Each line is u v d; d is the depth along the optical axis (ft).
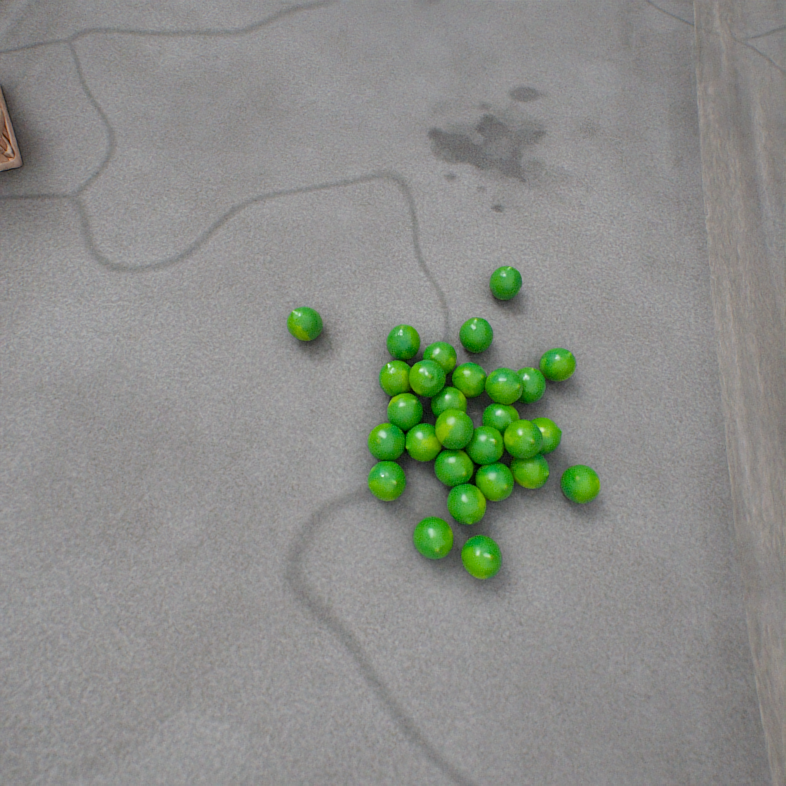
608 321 2.314
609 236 2.518
